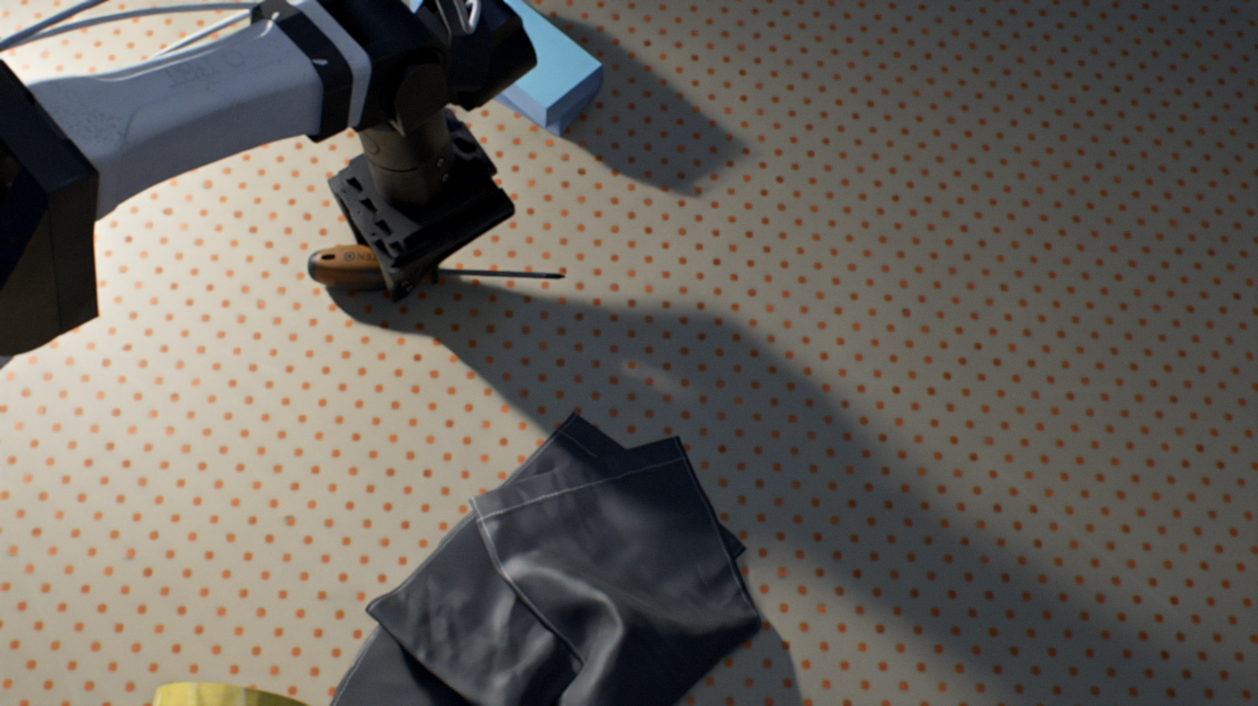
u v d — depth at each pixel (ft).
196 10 2.805
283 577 3.404
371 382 3.641
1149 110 4.166
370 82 2.897
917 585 3.486
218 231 3.810
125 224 3.803
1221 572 3.547
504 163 3.957
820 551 3.511
